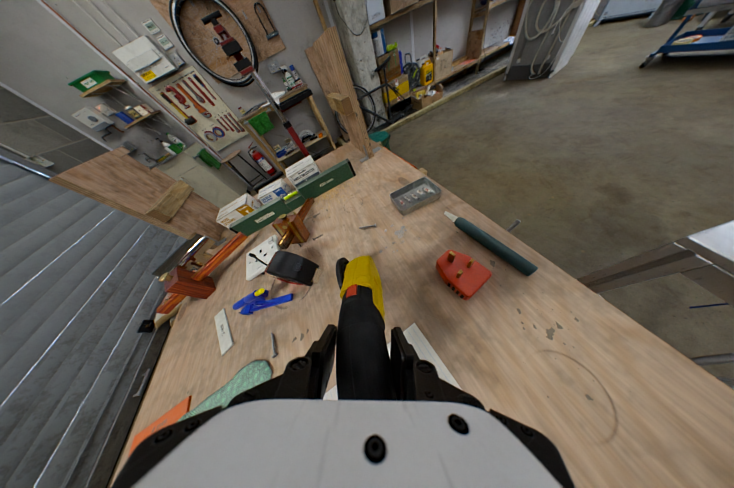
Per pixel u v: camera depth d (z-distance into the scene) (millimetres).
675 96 1216
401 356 86
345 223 358
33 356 858
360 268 184
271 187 490
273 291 308
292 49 1856
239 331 279
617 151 1095
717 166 849
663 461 107
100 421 921
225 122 2018
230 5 1482
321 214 404
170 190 403
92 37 1305
